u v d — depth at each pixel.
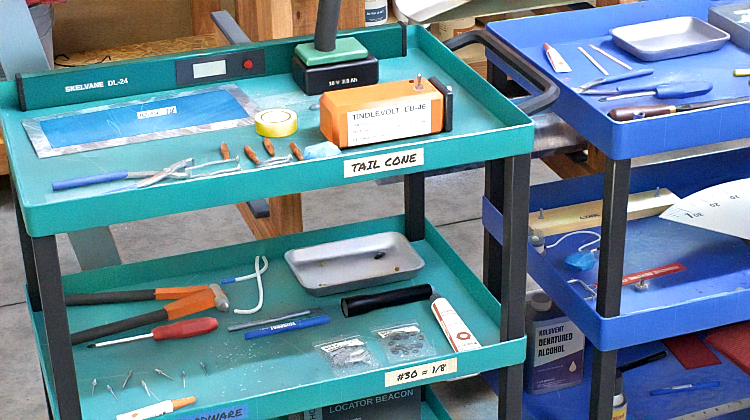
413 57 2.146
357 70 2.010
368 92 1.847
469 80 1.997
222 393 1.913
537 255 2.192
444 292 2.153
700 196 2.368
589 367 2.557
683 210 2.322
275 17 2.169
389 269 2.203
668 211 2.319
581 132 1.961
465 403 2.735
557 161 2.690
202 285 2.155
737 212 2.311
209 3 4.145
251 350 2.012
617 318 2.008
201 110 1.956
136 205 1.654
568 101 1.985
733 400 2.450
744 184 2.407
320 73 1.992
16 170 1.702
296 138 1.870
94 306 2.136
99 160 1.819
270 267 2.238
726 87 2.111
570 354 2.460
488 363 1.949
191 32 4.260
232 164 1.798
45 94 1.978
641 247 2.313
